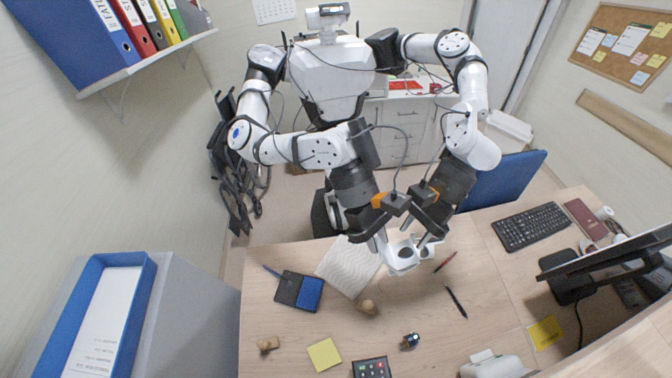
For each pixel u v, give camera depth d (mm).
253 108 504
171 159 995
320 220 1435
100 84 442
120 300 324
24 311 264
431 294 556
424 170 1880
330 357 466
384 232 459
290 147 377
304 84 558
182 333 366
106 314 302
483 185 668
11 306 242
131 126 707
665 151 677
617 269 457
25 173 310
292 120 1865
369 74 583
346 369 449
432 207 412
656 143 717
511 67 1716
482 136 328
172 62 976
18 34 267
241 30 1182
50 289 332
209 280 533
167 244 881
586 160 1234
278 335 519
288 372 450
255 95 510
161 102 908
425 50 462
